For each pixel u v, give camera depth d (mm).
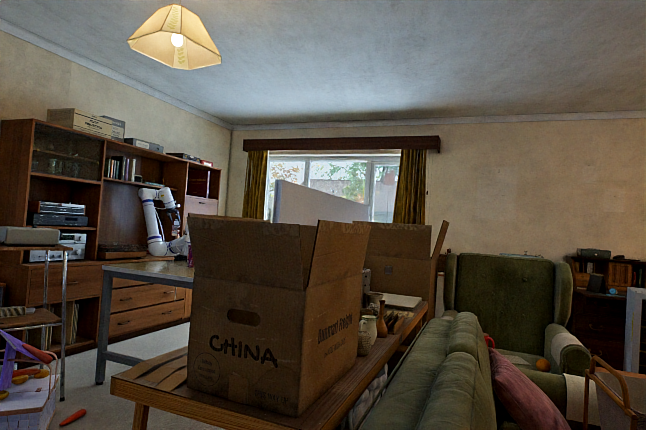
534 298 2643
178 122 4654
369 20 2549
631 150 3884
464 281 2825
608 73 3076
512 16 2389
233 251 886
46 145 3252
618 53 2750
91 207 3371
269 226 829
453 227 4461
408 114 4493
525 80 3320
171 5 2025
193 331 948
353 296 1136
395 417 748
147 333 3854
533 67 3064
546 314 2608
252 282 891
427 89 3682
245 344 889
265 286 879
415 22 2534
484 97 3786
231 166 5605
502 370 1310
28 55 3109
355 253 1111
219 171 4842
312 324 878
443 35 2673
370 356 1290
